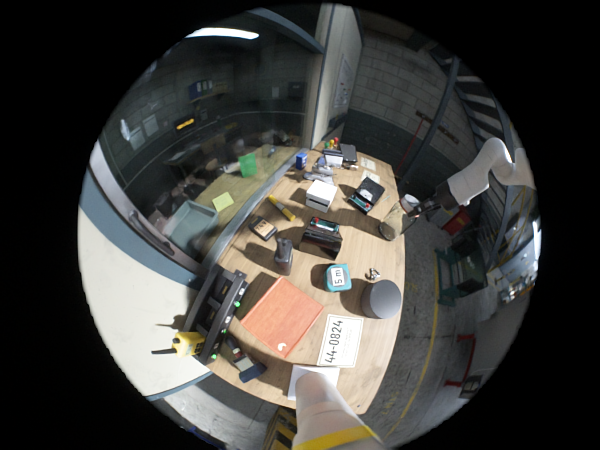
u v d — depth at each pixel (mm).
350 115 1627
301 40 135
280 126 2151
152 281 136
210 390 457
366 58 682
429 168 1686
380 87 1039
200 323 221
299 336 237
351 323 308
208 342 194
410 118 1225
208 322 249
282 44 649
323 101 603
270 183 555
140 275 107
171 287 189
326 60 319
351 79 868
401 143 1640
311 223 448
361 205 525
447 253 1332
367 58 676
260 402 521
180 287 218
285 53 831
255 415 394
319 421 55
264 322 245
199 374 248
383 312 276
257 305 263
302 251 406
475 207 1493
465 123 631
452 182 187
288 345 223
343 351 264
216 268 279
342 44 269
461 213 1406
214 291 274
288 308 268
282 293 285
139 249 104
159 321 139
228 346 221
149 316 113
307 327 249
